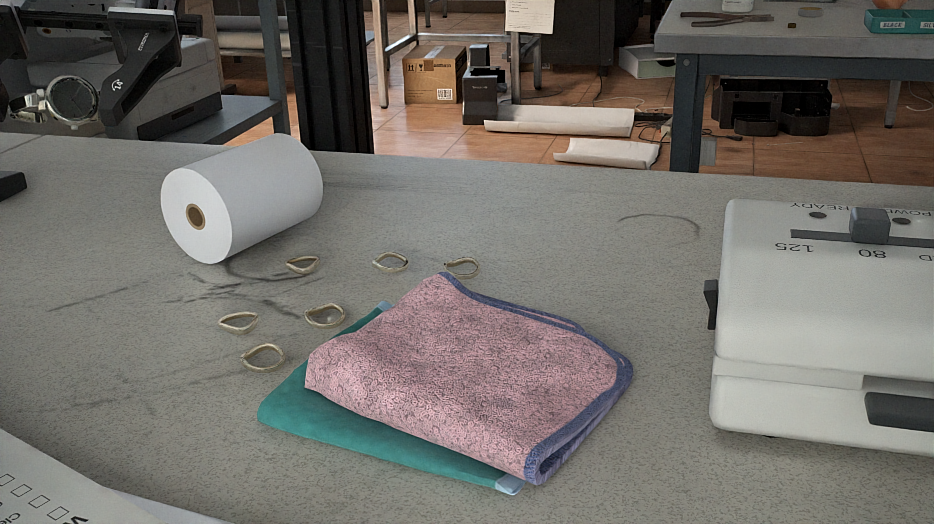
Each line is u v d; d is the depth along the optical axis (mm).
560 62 4878
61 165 746
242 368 441
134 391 425
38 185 701
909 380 351
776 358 350
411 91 4431
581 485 352
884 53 1605
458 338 418
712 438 377
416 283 521
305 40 959
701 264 532
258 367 433
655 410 397
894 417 330
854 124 3893
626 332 461
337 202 646
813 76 1697
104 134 1938
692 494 345
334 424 379
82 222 626
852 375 346
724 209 610
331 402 400
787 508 336
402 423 371
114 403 416
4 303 514
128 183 699
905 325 337
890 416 331
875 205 607
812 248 372
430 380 381
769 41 1650
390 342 413
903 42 1589
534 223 598
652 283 511
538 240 572
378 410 377
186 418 403
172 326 483
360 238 584
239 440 386
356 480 359
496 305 450
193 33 642
